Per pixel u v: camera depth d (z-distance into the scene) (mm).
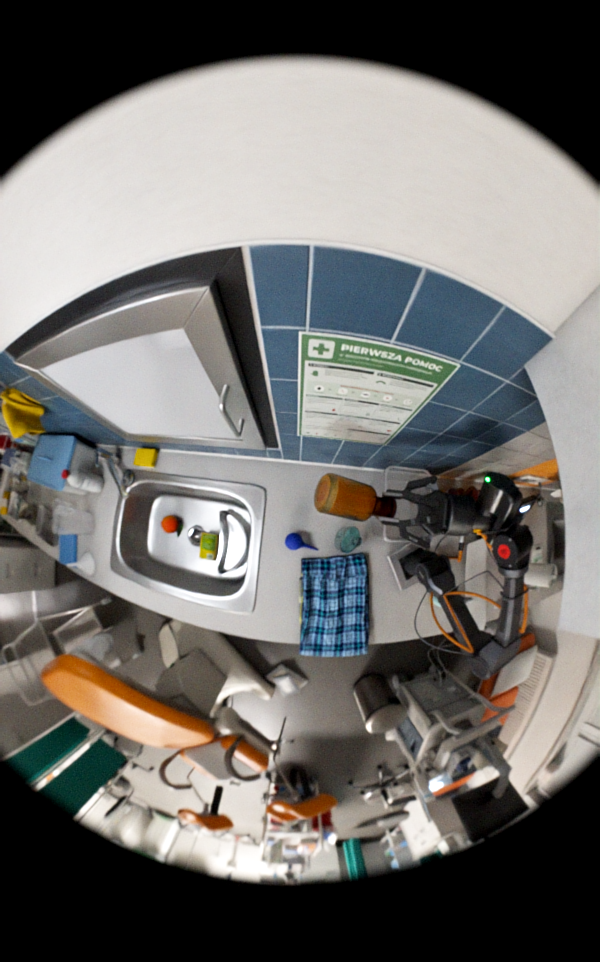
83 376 258
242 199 78
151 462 658
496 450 411
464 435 380
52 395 314
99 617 1194
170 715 435
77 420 466
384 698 838
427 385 265
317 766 792
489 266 89
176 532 798
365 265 127
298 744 911
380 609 563
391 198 68
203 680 867
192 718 496
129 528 672
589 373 75
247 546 785
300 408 381
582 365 81
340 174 57
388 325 187
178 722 430
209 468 685
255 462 692
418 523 329
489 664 193
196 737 444
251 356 266
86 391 307
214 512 821
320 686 1128
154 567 683
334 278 145
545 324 105
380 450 529
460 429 361
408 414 349
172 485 674
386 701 805
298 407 378
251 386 335
